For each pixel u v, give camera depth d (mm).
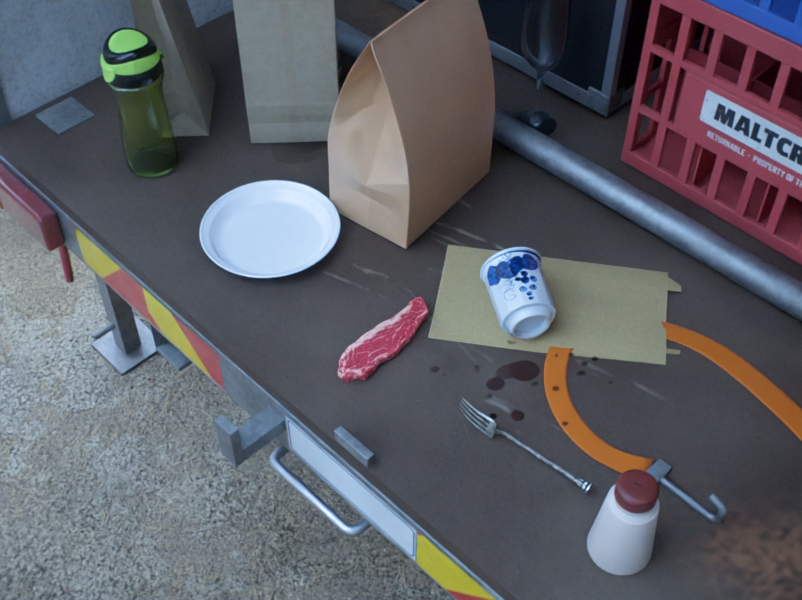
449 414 1118
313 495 1201
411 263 1268
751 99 1190
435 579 1090
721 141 1252
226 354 1195
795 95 1374
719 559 1002
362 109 1208
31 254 1930
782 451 1085
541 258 1271
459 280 1248
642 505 920
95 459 1629
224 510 1568
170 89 1391
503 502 1046
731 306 1221
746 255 1217
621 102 1458
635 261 1271
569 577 991
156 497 1583
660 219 1266
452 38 1192
